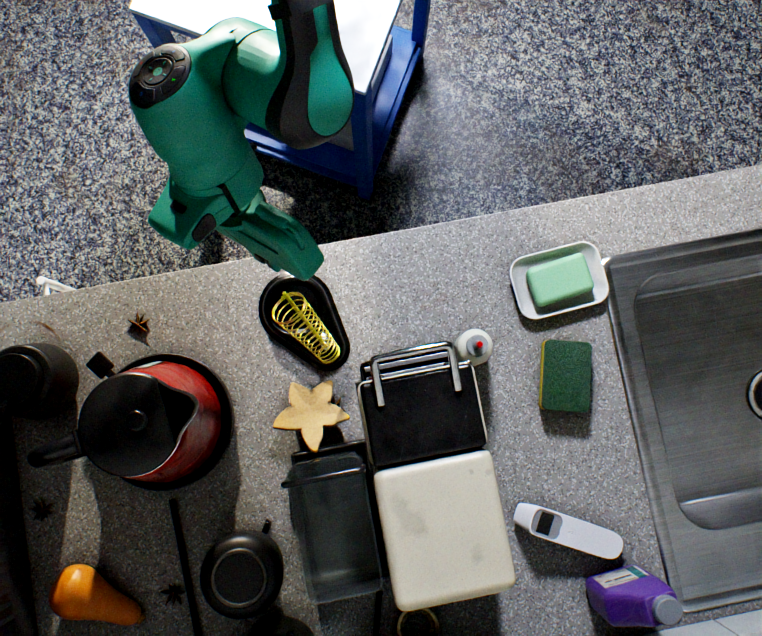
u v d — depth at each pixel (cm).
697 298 162.9
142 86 98.8
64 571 131.3
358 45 155.8
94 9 243.9
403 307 143.7
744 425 159.7
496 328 143.7
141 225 235.6
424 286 144.3
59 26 242.8
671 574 138.6
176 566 136.6
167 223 108.1
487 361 142.9
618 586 128.0
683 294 162.9
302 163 226.0
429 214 238.7
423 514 116.3
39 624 134.7
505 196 240.2
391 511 116.2
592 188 241.4
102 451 117.3
